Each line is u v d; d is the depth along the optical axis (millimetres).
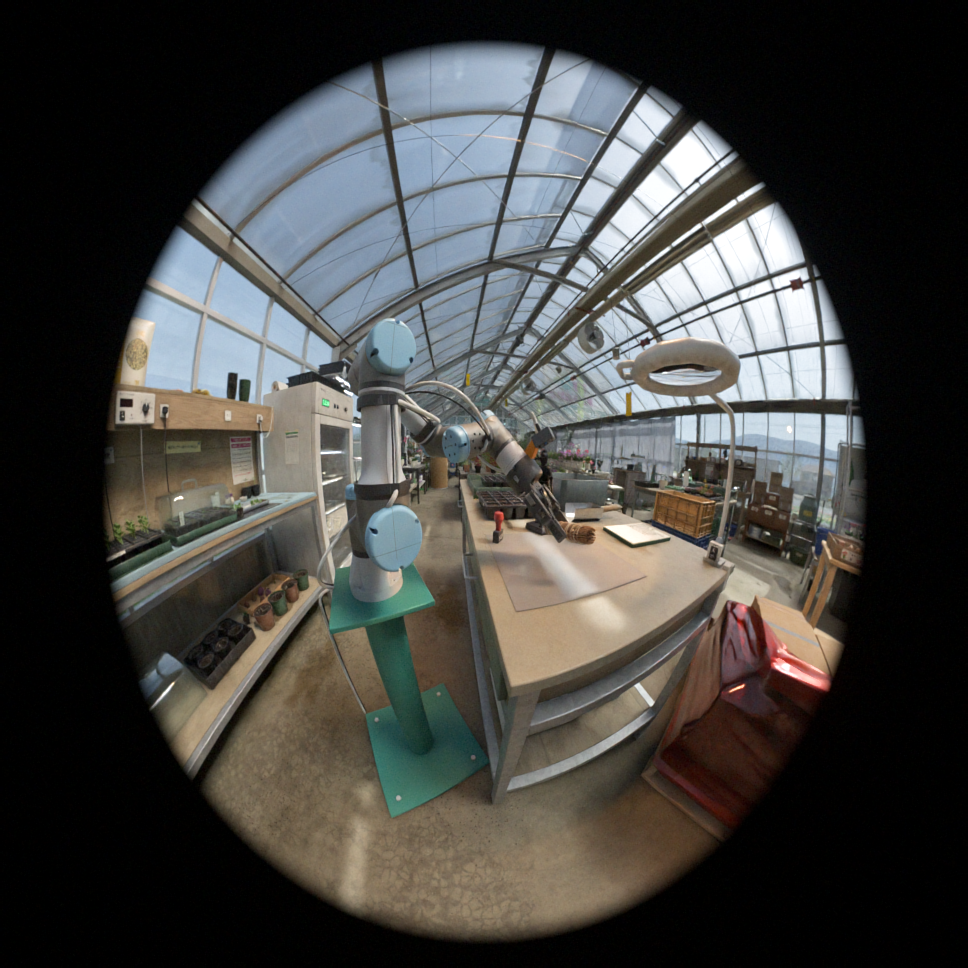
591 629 251
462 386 7931
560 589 351
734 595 974
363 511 254
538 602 320
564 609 301
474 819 290
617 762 395
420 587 418
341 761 371
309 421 1055
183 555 196
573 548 516
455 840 220
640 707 466
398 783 365
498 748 440
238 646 408
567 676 196
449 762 477
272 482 1049
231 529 431
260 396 960
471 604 1183
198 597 395
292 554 1159
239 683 305
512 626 273
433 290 2072
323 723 480
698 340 139
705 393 218
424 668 913
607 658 207
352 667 811
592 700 256
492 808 327
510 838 228
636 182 812
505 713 265
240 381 642
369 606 337
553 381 7300
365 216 828
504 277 2677
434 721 636
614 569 399
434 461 5922
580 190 1098
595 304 2217
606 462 6746
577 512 719
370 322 2008
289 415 1011
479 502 970
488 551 509
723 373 150
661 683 648
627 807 224
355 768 369
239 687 293
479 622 1039
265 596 805
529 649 231
